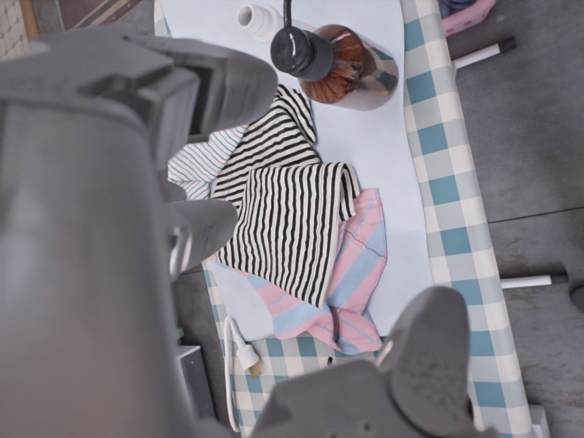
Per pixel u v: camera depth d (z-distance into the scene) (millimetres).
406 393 78
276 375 555
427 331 94
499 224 1197
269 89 138
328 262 462
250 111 135
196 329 1951
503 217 1189
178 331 1979
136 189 54
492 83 1161
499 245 1204
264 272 520
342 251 468
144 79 88
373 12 422
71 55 82
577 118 1067
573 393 1149
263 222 493
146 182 57
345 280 471
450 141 400
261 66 133
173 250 150
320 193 455
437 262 421
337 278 468
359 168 453
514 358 402
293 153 478
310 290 473
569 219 1103
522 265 1178
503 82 1146
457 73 1206
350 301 463
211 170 553
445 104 398
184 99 98
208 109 123
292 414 67
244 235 508
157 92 87
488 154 1189
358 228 460
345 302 467
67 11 2173
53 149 52
